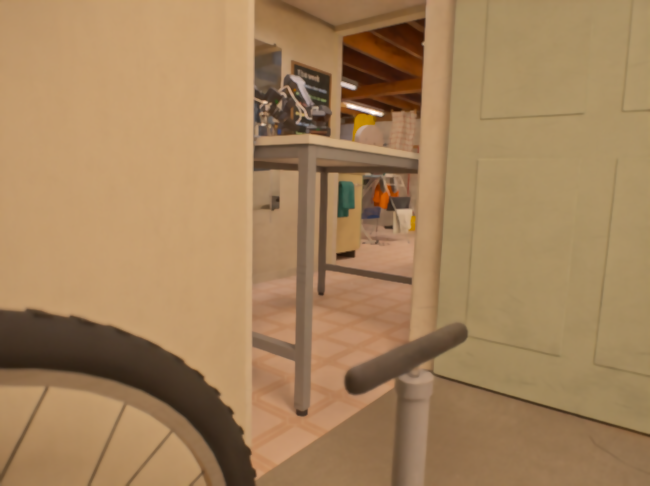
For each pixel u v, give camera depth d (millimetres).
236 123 872
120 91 686
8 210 585
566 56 1378
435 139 1712
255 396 1552
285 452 1230
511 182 1513
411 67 5234
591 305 1404
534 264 1493
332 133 3845
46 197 620
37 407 350
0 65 560
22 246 603
